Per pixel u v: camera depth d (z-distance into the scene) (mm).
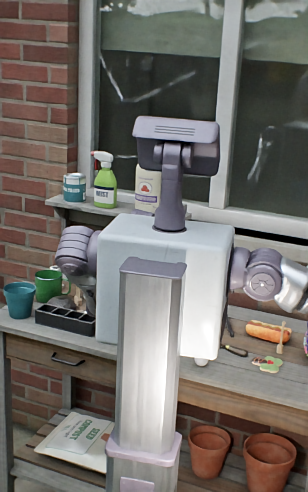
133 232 1448
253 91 3680
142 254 1419
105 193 2366
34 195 2663
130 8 2469
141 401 1416
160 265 1363
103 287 1465
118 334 1394
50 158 2581
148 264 1365
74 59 2471
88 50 2468
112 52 3385
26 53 2486
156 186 2290
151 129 1418
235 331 2227
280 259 1484
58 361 2124
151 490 1466
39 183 2636
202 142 1386
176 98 3872
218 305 1420
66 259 1529
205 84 3778
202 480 2439
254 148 3774
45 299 2360
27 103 2549
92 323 2117
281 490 2361
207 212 2470
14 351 2245
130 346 1378
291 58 2292
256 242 2305
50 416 2986
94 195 2396
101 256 1442
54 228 2672
